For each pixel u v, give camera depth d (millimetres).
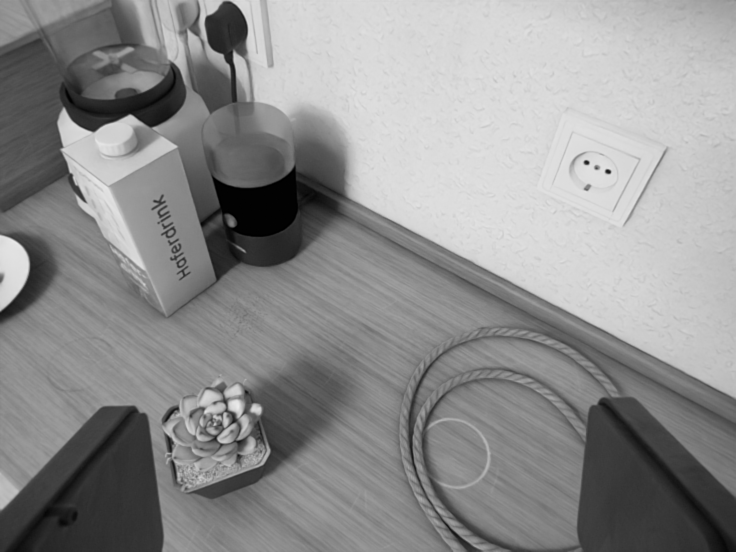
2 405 525
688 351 537
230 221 587
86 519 77
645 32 381
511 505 487
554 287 587
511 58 450
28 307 595
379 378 560
